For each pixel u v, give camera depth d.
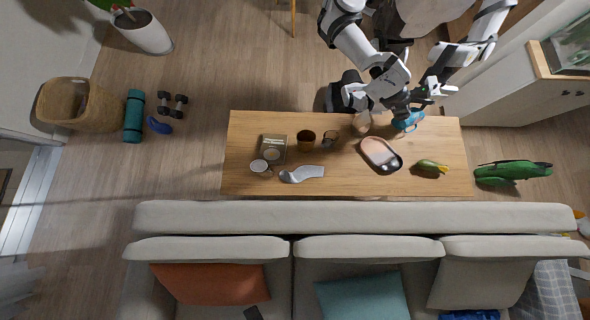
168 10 1.944
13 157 1.503
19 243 1.354
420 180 0.840
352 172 0.833
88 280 1.323
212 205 0.734
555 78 1.039
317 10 2.047
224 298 0.781
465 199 1.608
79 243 1.377
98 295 1.304
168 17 1.922
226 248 0.656
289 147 0.846
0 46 1.209
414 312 0.990
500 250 0.698
